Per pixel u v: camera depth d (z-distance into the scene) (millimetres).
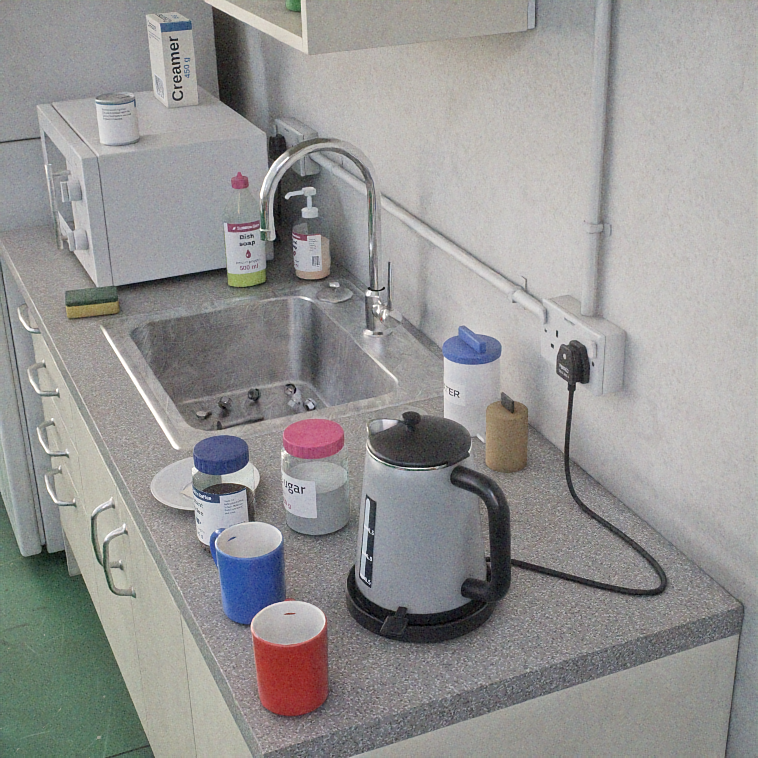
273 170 2055
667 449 1611
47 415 2951
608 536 1658
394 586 1458
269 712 1368
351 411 1985
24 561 3264
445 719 1396
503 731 1440
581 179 1675
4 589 3155
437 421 1478
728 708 1584
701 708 1563
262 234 2091
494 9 1665
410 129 2143
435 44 1994
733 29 1339
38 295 2463
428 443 1429
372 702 1379
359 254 2478
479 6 1655
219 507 1595
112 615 2562
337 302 2387
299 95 2617
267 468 1839
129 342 2246
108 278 2447
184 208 2452
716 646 1528
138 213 2419
